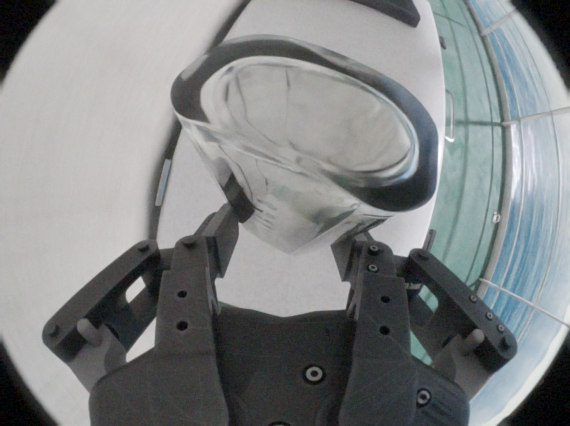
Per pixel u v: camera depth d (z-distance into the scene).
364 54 0.272
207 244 0.075
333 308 0.318
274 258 0.309
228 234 0.091
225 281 0.313
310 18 0.263
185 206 0.301
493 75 0.773
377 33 0.264
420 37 0.260
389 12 0.240
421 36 0.259
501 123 0.829
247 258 0.309
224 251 0.085
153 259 0.059
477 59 0.766
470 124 0.849
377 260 0.060
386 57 0.272
